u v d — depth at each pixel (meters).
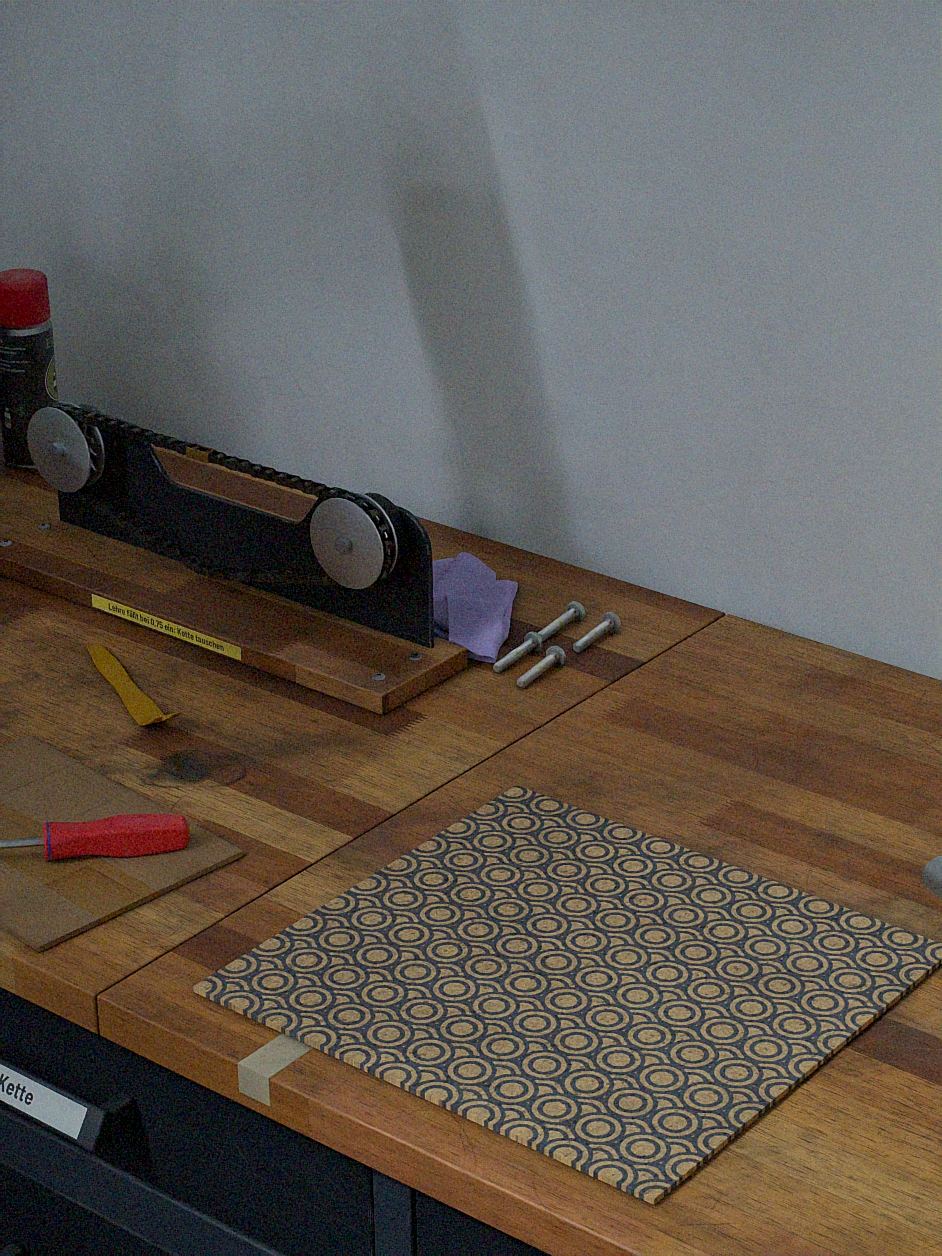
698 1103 1.623
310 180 2.379
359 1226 1.706
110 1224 1.876
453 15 2.220
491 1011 1.710
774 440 2.167
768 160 2.082
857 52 2.001
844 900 1.831
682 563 2.268
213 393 2.545
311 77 2.338
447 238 2.305
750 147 2.088
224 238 2.468
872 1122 1.612
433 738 2.039
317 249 2.402
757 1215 1.537
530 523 2.356
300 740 2.038
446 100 2.255
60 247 2.608
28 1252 1.952
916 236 2.023
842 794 1.958
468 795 1.962
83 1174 1.874
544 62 2.180
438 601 2.196
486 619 2.165
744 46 2.060
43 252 2.625
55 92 2.539
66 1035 1.831
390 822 1.929
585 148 2.184
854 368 2.097
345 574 2.103
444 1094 1.633
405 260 2.343
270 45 2.354
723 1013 1.706
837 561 2.169
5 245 2.656
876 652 2.175
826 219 2.067
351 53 2.301
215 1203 1.792
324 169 2.365
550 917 1.807
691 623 2.207
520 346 2.296
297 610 2.193
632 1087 1.637
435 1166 1.590
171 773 1.994
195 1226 1.813
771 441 2.169
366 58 2.292
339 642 2.141
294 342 2.458
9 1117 1.907
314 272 2.413
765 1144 1.595
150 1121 1.806
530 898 1.828
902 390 2.077
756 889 1.836
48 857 1.870
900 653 2.161
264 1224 1.767
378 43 2.279
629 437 2.257
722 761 2.003
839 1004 1.713
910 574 2.129
